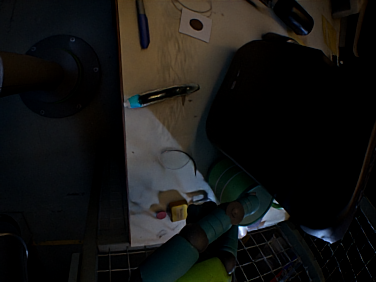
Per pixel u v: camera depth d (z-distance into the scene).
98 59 0.827
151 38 0.176
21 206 1.430
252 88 0.141
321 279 0.242
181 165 0.303
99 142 1.157
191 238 0.105
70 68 0.741
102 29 0.706
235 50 0.175
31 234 1.655
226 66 0.196
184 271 0.097
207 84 0.217
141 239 0.417
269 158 0.122
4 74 0.284
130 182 0.318
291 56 0.068
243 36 0.153
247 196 0.112
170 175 0.315
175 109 0.242
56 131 1.078
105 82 0.919
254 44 0.119
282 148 0.108
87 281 0.379
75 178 1.311
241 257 2.331
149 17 0.153
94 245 0.465
